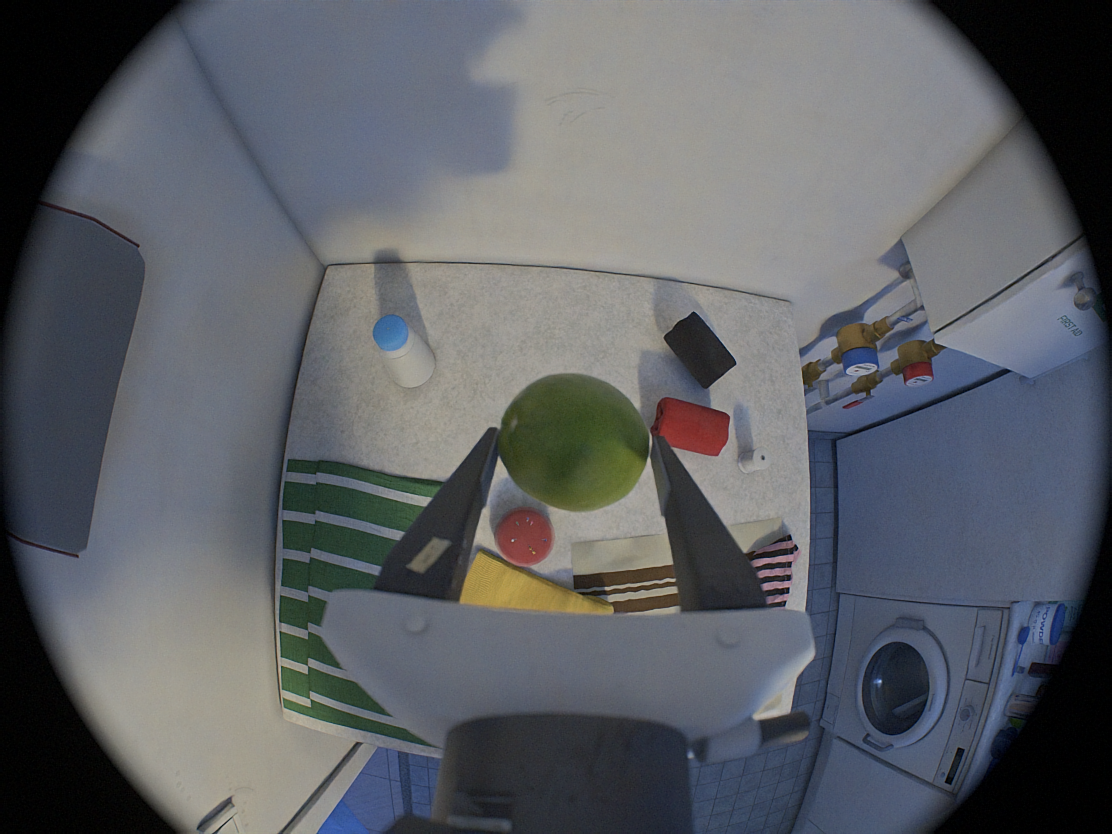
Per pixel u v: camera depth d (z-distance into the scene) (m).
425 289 0.567
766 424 0.552
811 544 1.410
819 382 0.928
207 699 0.279
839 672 1.213
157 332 0.258
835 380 0.916
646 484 0.523
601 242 0.527
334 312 0.551
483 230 0.512
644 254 0.544
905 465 1.061
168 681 0.228
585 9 0.215
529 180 0.421
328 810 0.442
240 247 0.364
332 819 1.003
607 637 0.085
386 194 0.435
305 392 0.522
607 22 0.225
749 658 0.078
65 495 0.129
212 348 0.347
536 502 0.510
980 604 0.651
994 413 0.691
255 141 0.313
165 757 0.176
